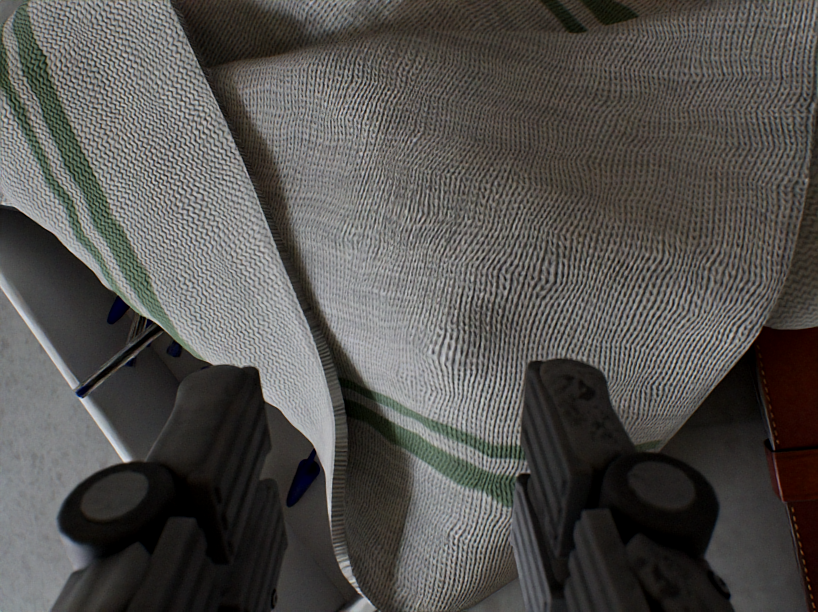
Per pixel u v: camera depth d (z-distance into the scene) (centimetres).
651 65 17.5
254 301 19.7
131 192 20.9
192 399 9.9
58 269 28.2
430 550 18.4
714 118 16.4
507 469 16.9
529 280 15.3
